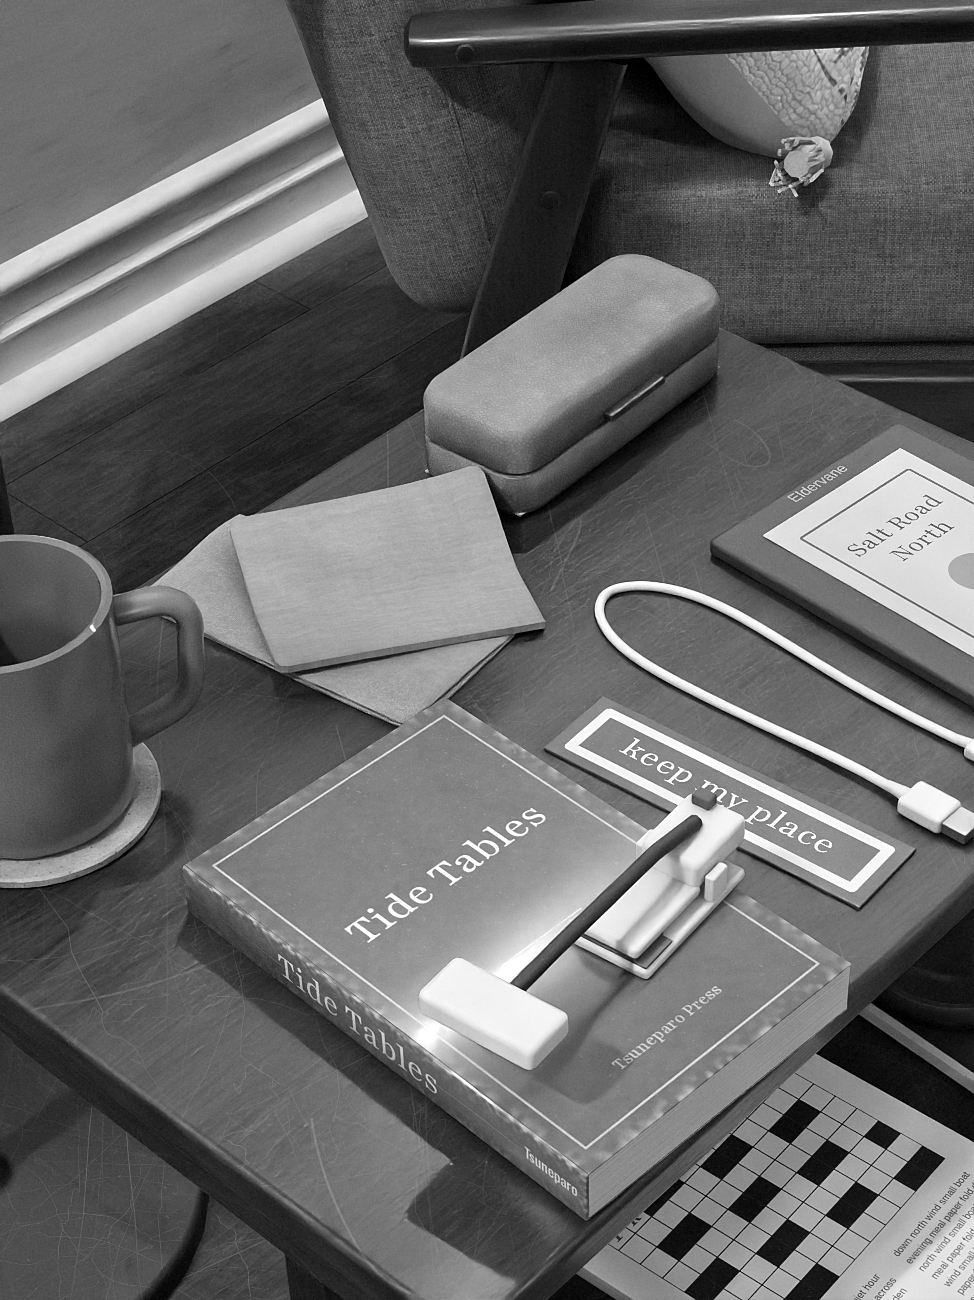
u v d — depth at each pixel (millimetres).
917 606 1144
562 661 1138
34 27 2147
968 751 1080
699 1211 1079
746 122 1744
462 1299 888
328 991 973
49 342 2285
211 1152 942
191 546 2117
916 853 1043
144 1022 987
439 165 1733
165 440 2228
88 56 2203
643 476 1237
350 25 1674
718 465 1242
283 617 1153
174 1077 966
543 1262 899
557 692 1122
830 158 1735
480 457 1201
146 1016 989
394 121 1714
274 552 1175
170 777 1089
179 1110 954
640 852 994
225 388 2284
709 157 1775
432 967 971
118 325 2331
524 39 1634
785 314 1791
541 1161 914
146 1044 978
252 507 2154
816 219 1746
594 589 1174
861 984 993
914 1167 1093
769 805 1064
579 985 962
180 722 1114
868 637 1134
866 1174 1091
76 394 2284
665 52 1632
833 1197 1082
